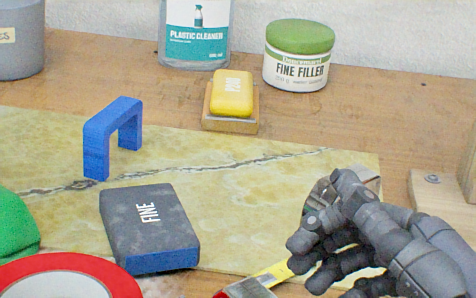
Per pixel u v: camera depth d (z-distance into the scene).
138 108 0.743
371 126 0.873
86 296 0.565
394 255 0.413
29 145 0.759
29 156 0.740
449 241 0.416
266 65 0.946
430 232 0.424
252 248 0.638
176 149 0.778
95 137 0.689
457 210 0.694
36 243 0.611
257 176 0.744
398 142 0.843
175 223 0.616
